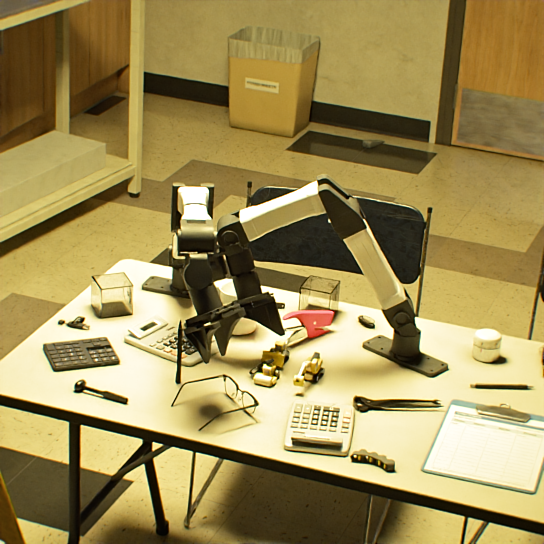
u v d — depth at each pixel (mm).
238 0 7209
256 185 6516
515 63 6832
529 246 6082
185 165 6684
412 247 4267
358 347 3576
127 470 3722
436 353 3569
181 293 3762
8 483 4344
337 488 4413
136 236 5962
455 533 4239
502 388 3430
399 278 4304
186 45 7392
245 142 6989
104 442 4572
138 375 3397
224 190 6445
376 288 3442
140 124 6200
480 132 7008
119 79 7512
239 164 6731
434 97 7037
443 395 3389
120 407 3265
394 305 3450
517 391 3424
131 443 4575
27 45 6491
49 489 4327
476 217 6325
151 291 3783
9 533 3971
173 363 3456
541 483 3082
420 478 3075
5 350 5060
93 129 7036
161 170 6615
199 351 3259
